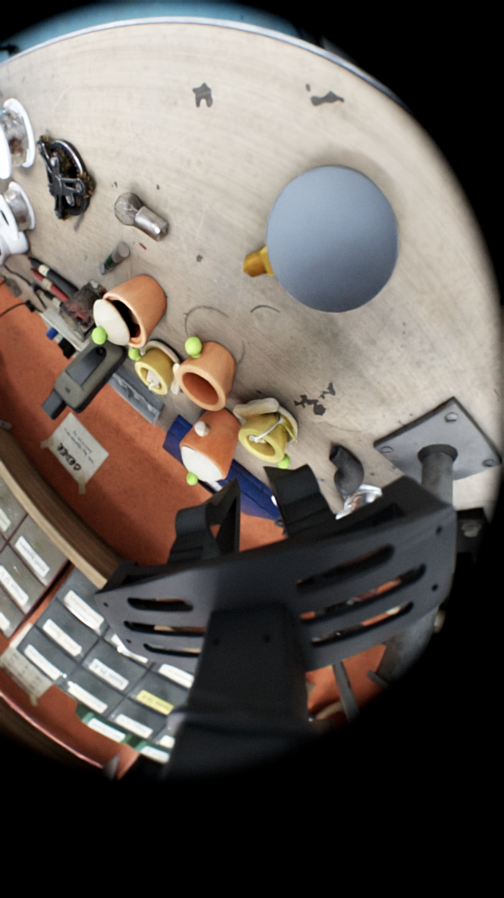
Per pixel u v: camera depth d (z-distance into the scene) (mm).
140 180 121
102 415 572
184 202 117
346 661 339
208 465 234
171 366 254
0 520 303
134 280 182
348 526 51
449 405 66
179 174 104
